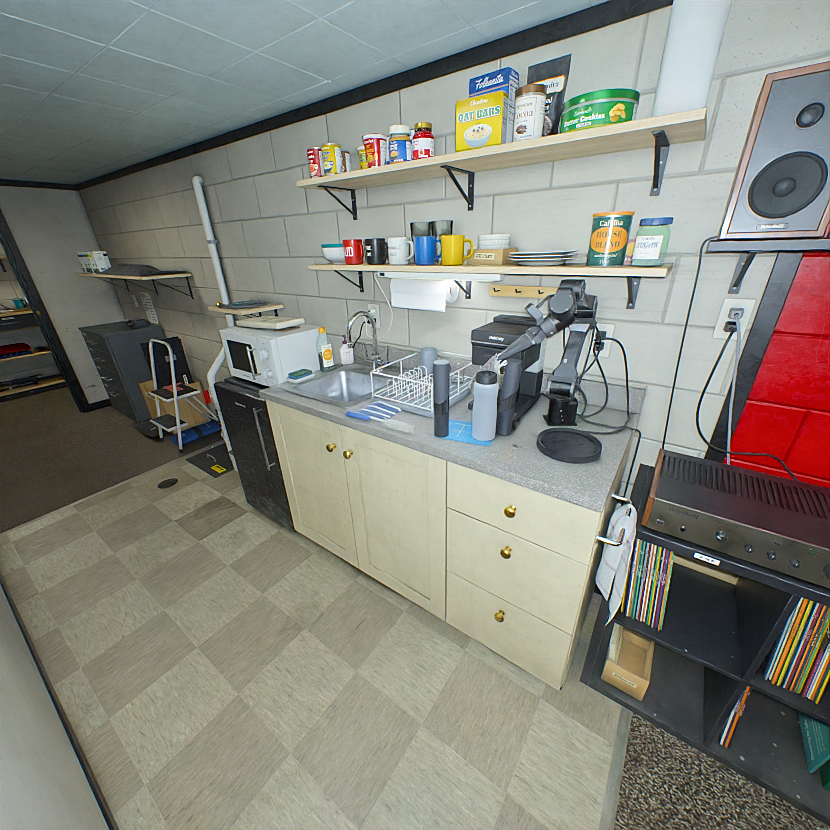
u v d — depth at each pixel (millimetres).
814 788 1052
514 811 1048
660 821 1022
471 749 1179
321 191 1757
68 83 1347
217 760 1171
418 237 1317
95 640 1546
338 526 1699
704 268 1061
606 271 999
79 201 3376
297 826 1033
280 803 1077
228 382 1968
